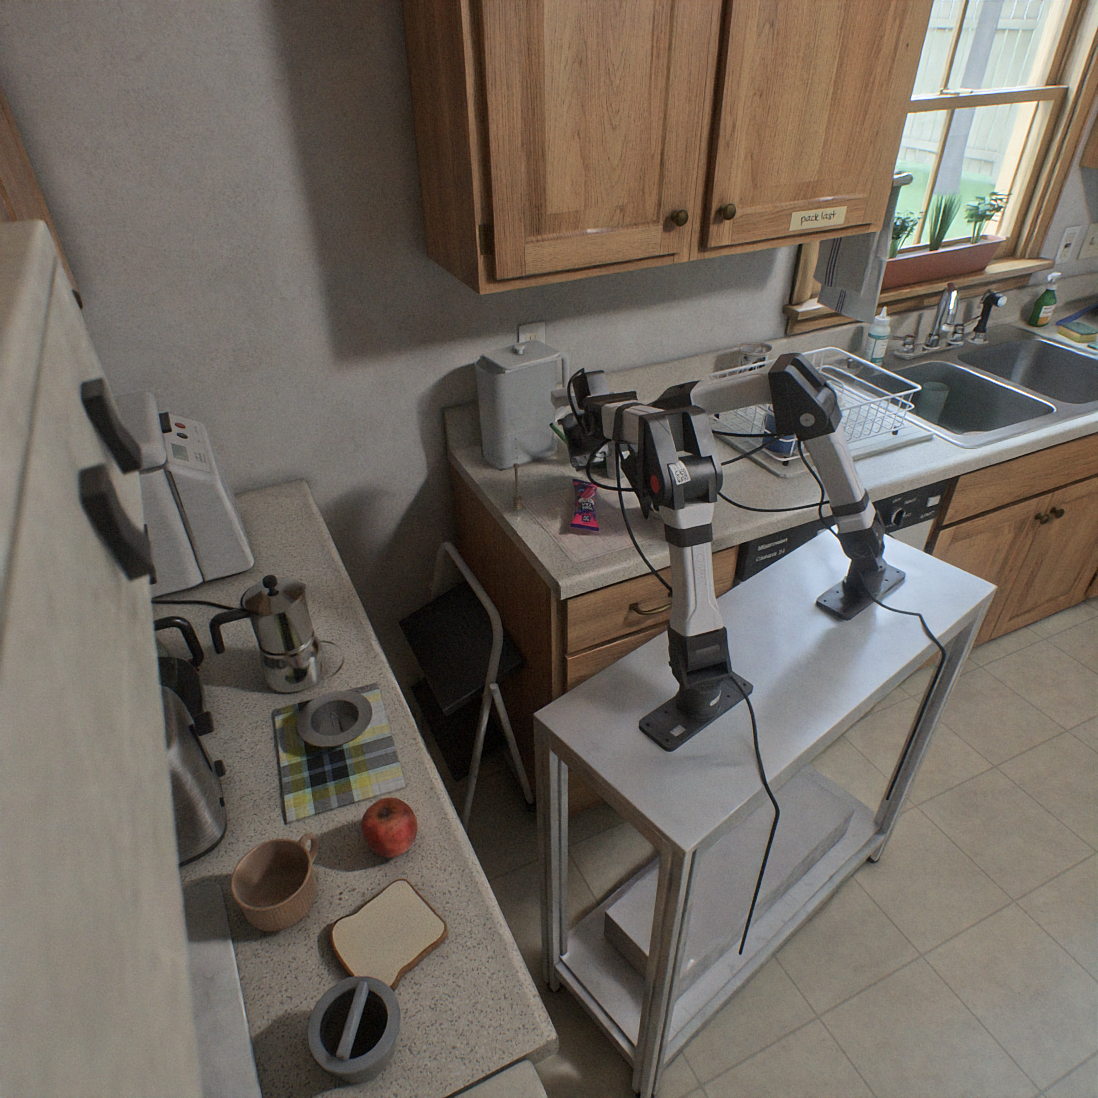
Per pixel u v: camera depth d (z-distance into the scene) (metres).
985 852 1.986
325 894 0.956
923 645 1.321
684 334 2.046
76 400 0.210
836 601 1.405
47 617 0.123
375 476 1.878
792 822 1.783
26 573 0.119
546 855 1.411
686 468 1.057
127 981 0.109
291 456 1.757
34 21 1.191
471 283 1.444
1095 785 2.146
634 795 1.084
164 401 1.575
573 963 1.632
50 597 0.128
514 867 1.977
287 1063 0.805
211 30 1.289
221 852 1.007
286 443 1.736
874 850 1.881
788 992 1.718
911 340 2.268
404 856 0.997
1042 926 1.827
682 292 1.972
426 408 1.838
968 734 2.301
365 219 1.552
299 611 1.170
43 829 0.095
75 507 0.168
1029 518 2.135
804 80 1.446
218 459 1.566
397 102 1.464
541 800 1.327
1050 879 1.923
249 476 1.740
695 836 1.029
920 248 2.261
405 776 1.099
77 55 1.234
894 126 1.586
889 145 1.606
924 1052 1.616
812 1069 1.594
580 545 1.553
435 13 1.254
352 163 1.488
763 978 1.743
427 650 1.911
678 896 1.077
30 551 0.125
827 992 1.716
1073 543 2.333
